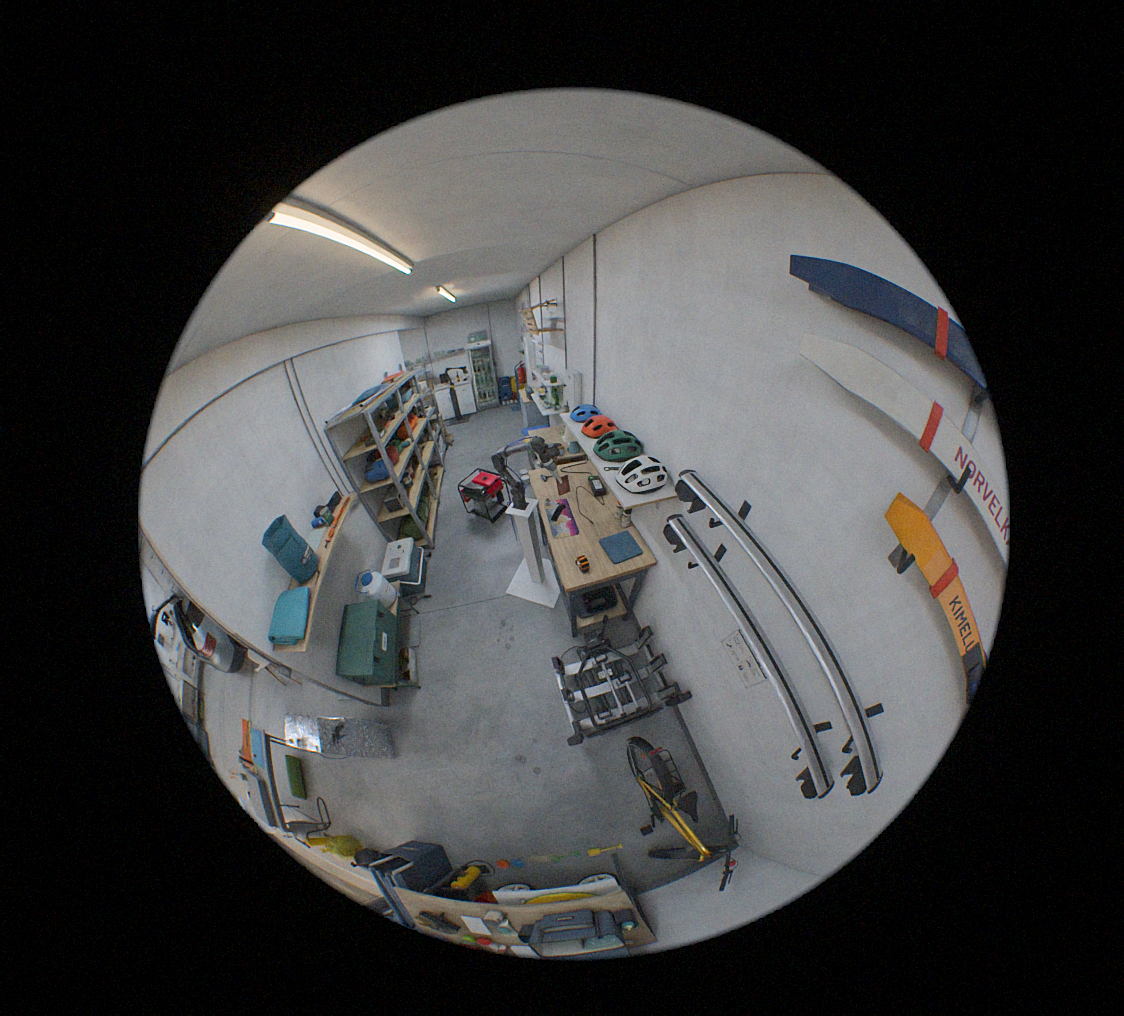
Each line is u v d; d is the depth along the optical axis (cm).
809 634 41.1
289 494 95.2
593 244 91.7
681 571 120.1
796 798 30.3
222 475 35.2
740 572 79.5
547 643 194.4
